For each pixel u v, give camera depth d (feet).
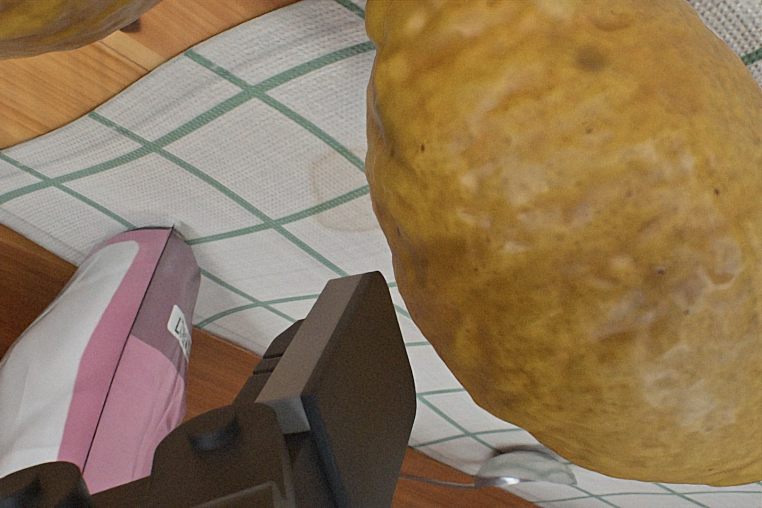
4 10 0.354
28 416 0.931
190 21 0.716
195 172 0.899
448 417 1.381
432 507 1.857
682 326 0.458
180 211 0.972
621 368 0.467
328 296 0.397
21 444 0.913
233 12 0.699
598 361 0.469
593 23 0.467
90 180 0.944
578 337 0.467
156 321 0.974
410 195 0.490
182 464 0.282
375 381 0.381
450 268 0.486
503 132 0.453
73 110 0.848
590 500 1.625
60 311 1.005
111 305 0.961
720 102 0.468
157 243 0.983
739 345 0.467
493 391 0.520
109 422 0.920
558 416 0.499
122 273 0.977
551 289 0.461
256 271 1.065
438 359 1.199
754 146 0.471
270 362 0.381
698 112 0.458
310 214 0.933
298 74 0.742
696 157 0.450
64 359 0.946
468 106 0.461
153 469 0.284
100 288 0.981
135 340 0.954
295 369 0.334
